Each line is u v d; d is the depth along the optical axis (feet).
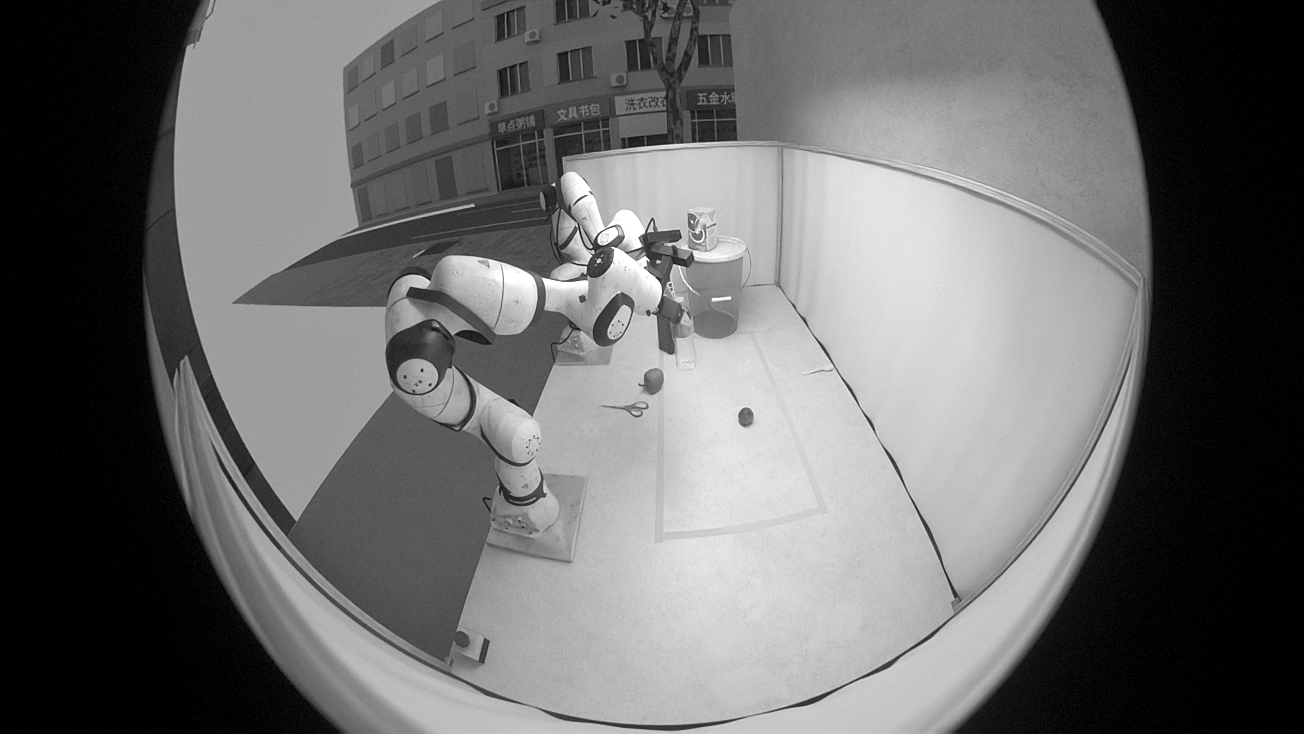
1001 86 1.020
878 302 3.013
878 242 2.958
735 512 2.482
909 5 1.785
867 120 3.123
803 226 5.035
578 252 4.609
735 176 5.899
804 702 1.585
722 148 5.754
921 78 1.979
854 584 1.529
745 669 1.199
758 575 1.890
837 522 2.106
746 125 9.307
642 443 3.378
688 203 6.108
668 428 3.546
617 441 3.427
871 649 0.955
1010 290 1.139
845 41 3.184
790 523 2.250
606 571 2.077
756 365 4.359
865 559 1.683
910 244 2.385
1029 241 0.937
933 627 0.778
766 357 4.483
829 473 2.602
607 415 3.809
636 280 2.225
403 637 2.102
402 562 3.456
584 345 4.893
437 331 1.304
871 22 2.507
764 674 1.123
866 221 3.149
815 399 3.567
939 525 1.484
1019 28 0.615
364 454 5.586
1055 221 0.653
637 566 2.115
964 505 1.254
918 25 1.771
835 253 4.019
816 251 4.638
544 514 2.383
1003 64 0.923
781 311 5.564
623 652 1.433
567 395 4.173
